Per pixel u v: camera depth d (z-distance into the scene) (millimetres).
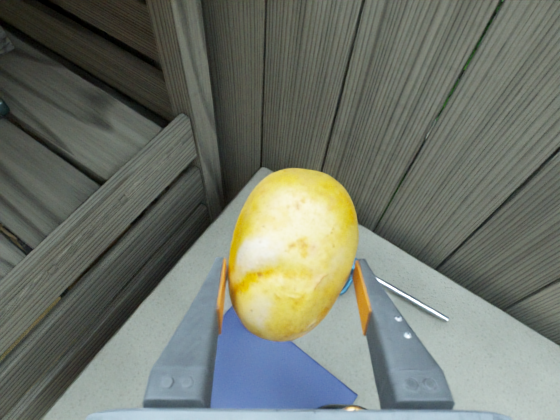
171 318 542
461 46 360
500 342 544
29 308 498
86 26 724
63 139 574
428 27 365
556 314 542
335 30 425
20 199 526
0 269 481
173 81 537
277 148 649
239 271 193
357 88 465
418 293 572
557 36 310
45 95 611
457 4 336
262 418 131
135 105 745
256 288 188
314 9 422
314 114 539
